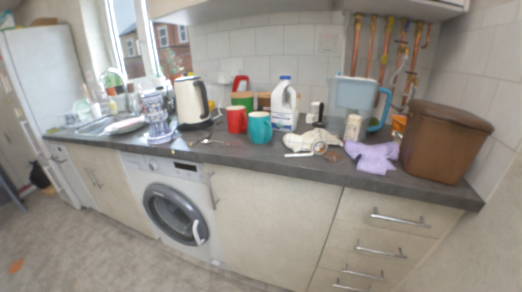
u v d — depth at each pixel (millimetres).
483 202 324
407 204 458
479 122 279
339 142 580
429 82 635
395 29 589
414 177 429
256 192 647
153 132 676
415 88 583
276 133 705
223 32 862
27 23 1280
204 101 694
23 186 1955
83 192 1452
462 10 303
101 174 1077
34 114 1095
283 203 630
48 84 1136
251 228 770
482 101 339
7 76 844
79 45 1229
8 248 1187
